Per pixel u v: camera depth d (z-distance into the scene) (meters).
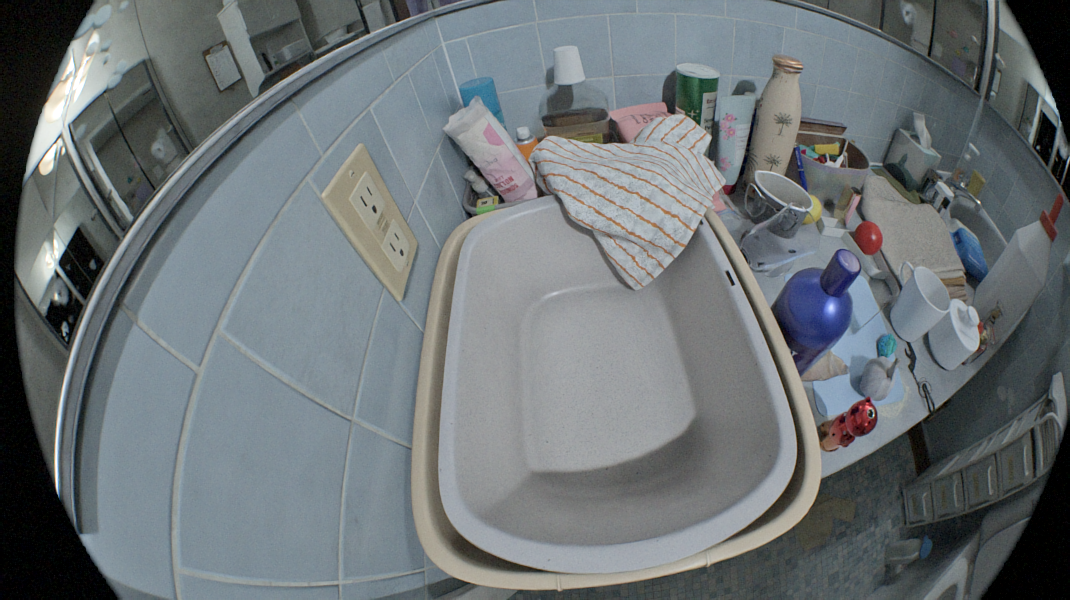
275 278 0.132
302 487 0.116
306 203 0.159
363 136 0.221
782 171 0.453
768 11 0.342
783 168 0.448
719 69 0.446
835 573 0.503
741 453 0.211
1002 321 0.169
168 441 0.052
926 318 0.241
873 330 0.320
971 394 0.426
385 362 0.227
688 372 0.321
